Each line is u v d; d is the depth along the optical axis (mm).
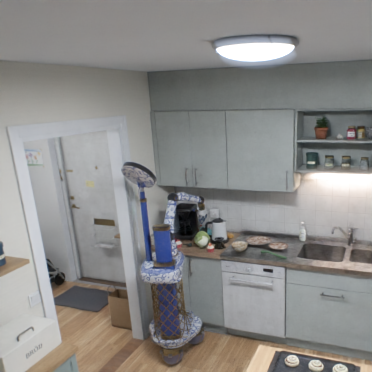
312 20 1274
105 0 932
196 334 3589
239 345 3736
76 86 2763
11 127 2284
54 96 2586
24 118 2382
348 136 3256
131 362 3542
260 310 3592
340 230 3566
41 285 2581
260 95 3285
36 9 1003
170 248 3196
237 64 3051
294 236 3890
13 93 2299
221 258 3547
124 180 3370
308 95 3157
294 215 3840
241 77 3293
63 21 1168
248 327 3692
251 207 3968
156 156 3767
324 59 2828
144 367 3471
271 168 3418
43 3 943
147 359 3576
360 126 3299
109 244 4904
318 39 1740
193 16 1152
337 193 3636
